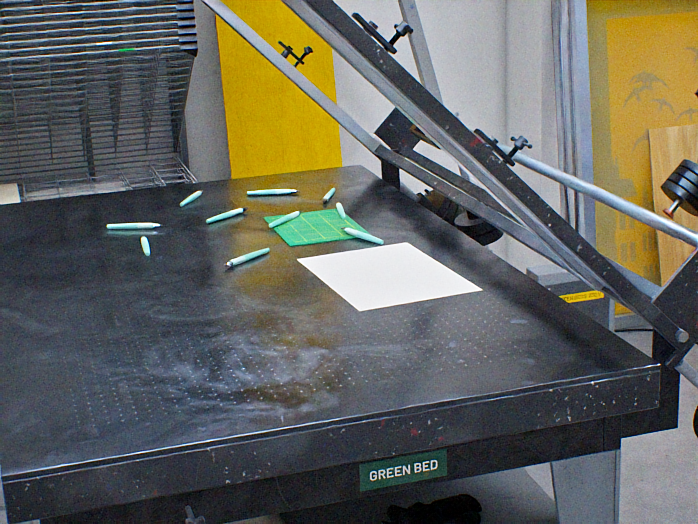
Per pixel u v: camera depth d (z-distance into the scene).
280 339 2.452
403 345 2.393
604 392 2.229
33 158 4.675
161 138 4.803
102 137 4.664
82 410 2.156
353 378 2.244
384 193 3.563
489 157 2.081
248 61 4.629
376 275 2.822
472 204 3.036
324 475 2.158
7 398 2.221
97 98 4.378
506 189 2.125
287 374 2.275
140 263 2.993
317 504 2.170
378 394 2.170
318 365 2.312
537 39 4.830
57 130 4.606
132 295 2.758
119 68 4.295
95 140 4.727
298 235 3.165
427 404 2.123
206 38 4.747
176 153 4.838
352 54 2.114
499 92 5.187
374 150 3.723
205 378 2.273
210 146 4.872
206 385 2.241
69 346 2.463
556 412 2.209
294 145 4.723
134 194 3.677
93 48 4.628
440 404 2.131
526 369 2.251
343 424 2.086
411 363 2.302
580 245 2.185
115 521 2.060
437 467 2.222
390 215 3.326
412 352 2.356
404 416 2.116
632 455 3.795
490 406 2.163
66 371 2.335
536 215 2.141
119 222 3.373
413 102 2.026
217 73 4.798
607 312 4.218
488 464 2.256
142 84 4.577
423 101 2.016
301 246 3.076
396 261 2.919
